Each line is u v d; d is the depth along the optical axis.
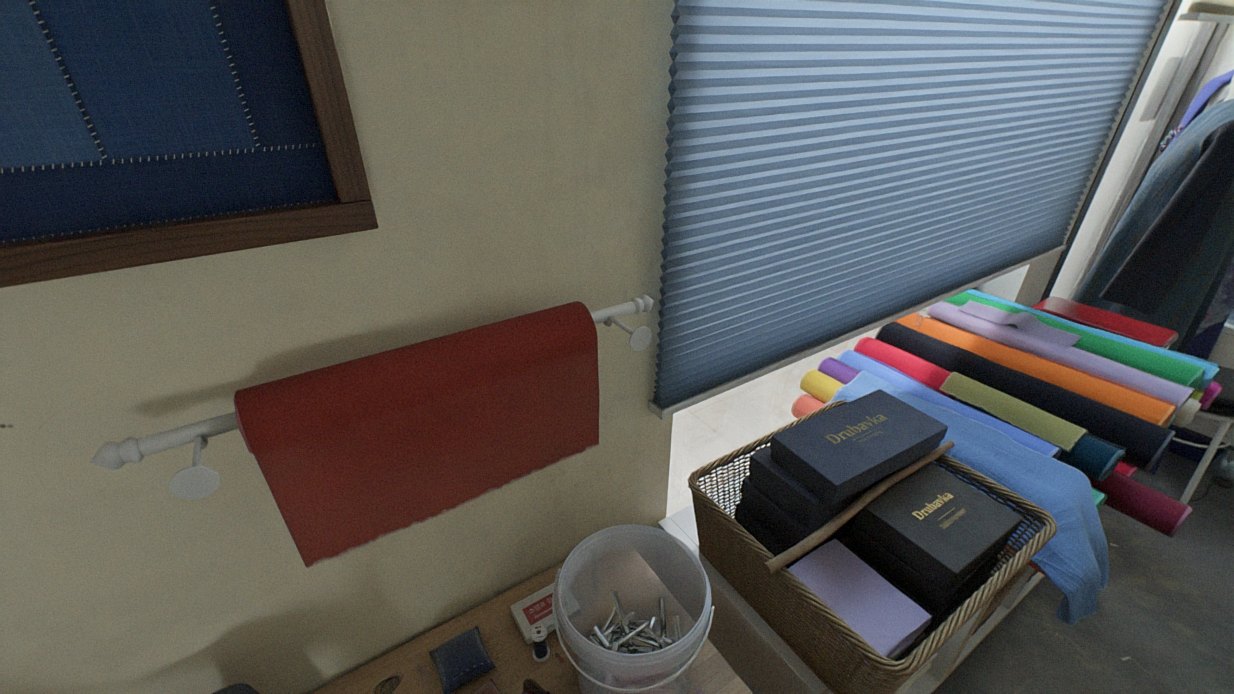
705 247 0.765
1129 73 1.315
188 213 0.445
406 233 0.561
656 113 0.665
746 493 0.967
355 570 0.711
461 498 0.610
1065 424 1.078
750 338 0.931
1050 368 1.258
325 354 0.568
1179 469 2.265
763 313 0.911
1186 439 2.297
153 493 0.534
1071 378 1.222
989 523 0.840
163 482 0.535
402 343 0.611
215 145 0.436
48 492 0.485
